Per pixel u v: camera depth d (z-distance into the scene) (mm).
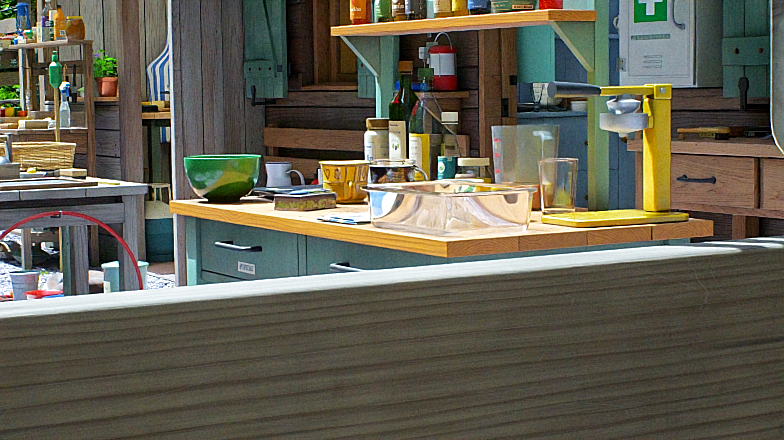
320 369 391
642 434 447
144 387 367
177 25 6939
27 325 351
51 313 354
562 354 430
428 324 407
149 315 366
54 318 354
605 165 2641
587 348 434
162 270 8715
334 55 6858
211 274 2958
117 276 7070
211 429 377
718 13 4482
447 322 410
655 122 2442
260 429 383
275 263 2720
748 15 4343
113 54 10137
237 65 7111
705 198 4050
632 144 4272
